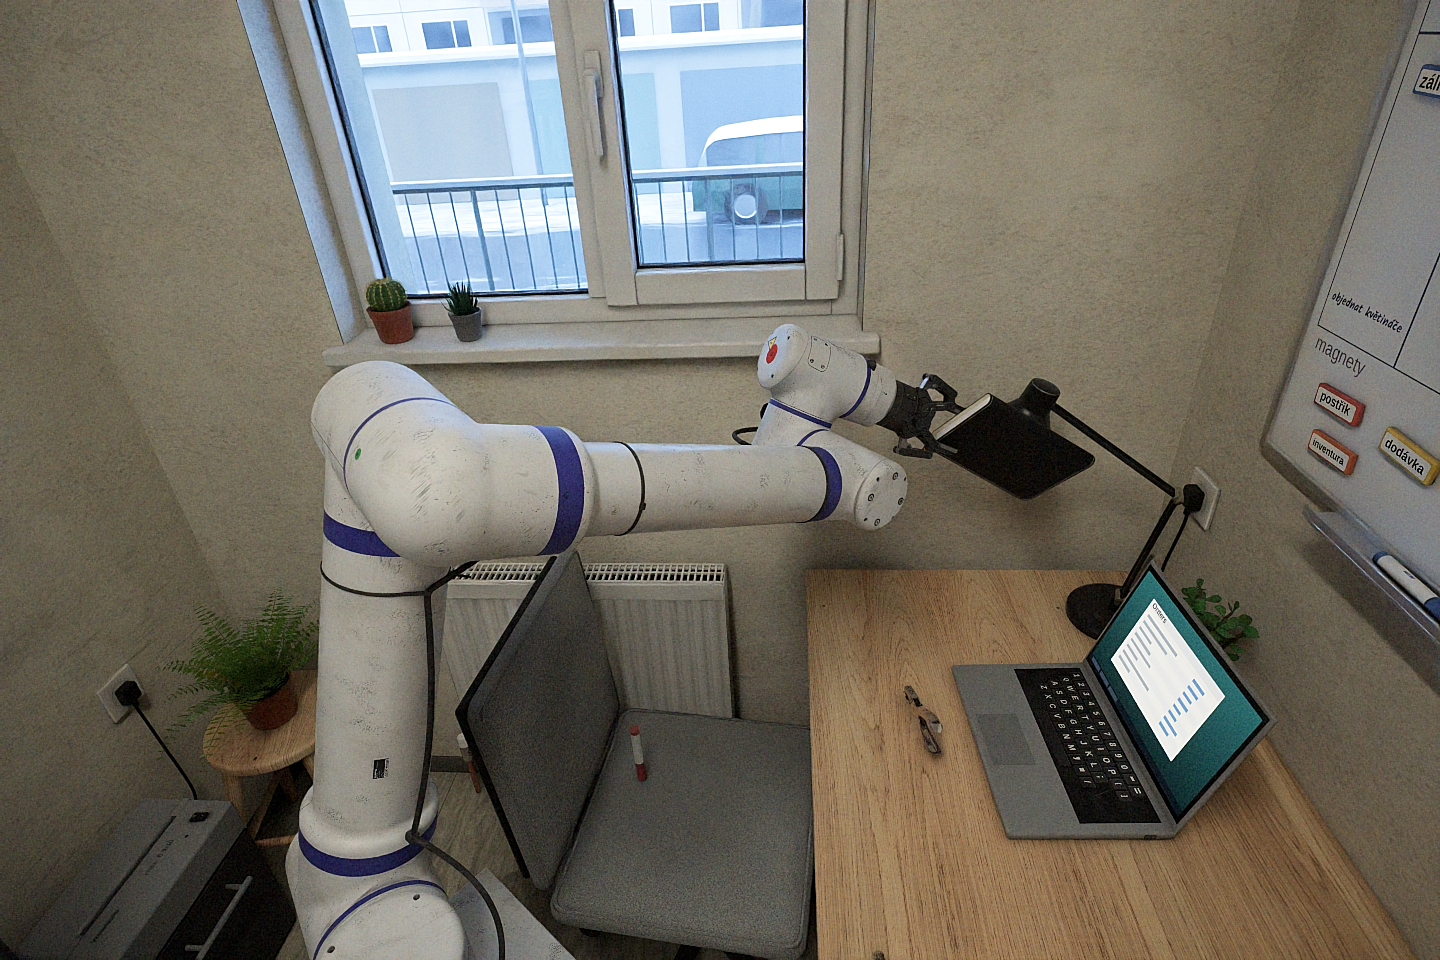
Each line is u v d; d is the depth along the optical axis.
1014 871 1.038
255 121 1.327
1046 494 1.559
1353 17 1.019
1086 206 1.284
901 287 1.376
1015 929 0.973
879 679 1.352
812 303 1.500
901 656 1.398
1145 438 1.481
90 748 1.529
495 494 0.675
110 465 1.578
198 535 1.796
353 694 0.839
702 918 1.283
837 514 1.010
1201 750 1.043
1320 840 1.052
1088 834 1.063
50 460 1.451
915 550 1.652
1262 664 1.224
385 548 0.786
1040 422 1.312
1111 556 1.619
